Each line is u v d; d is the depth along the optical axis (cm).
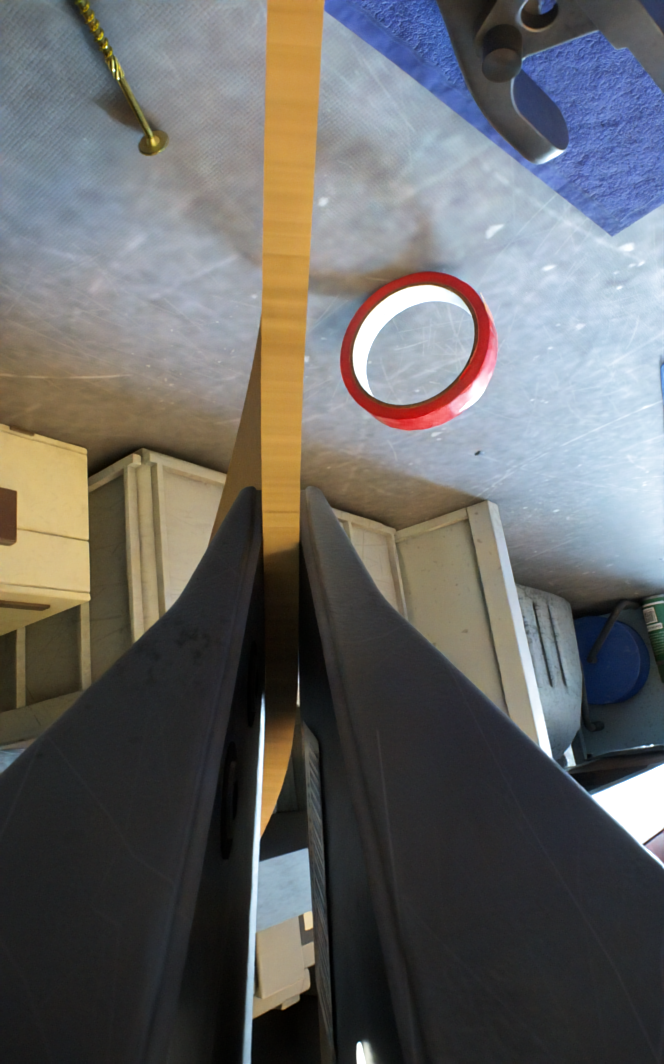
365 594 6.7
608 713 188.4
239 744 5.9
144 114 29.8
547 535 105.3
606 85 31.0
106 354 46.1
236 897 5.9
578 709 148.2
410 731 5.0
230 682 5.5
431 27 27.4
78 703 5.2
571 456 75.6
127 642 55.1
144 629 54.3
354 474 72.0
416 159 34.2
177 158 32.2
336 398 56.3
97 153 31.3
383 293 43.1
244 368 50.2
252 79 28.9
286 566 7.9
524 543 107.9
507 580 82.8
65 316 41.8
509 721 5.1
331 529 7.9
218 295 42.0
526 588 139.7
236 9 26.1
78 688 57.9
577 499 90.4
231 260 39.3
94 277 39.0
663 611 172.0
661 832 102.5
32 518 52.2
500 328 49.8
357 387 42.4
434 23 27.2
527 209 38.6
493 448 70.5
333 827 5.6
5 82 27.4
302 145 5.4
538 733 76.9
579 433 69.9
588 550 118.3
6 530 49.0
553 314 49.0
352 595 6.7
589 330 51.6
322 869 6.3
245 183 34.2
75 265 37.9
